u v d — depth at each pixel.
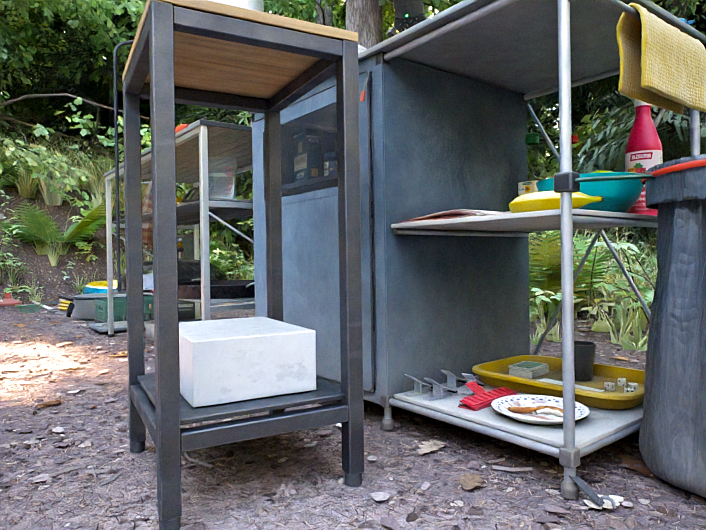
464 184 1.289
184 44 0.858
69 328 2.927
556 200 0.878
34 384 1.602
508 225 1.094
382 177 1.129
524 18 0.982
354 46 0.857
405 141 1.168
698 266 0.792
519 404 1.027
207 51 0.889
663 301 0.825
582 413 0.940
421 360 1.198
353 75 0.856
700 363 0.783
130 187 1.020
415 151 1.186
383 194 1.128
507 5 0.892
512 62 1.206
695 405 0.787
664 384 0.821
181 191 6.935
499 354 1.368
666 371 0.818
